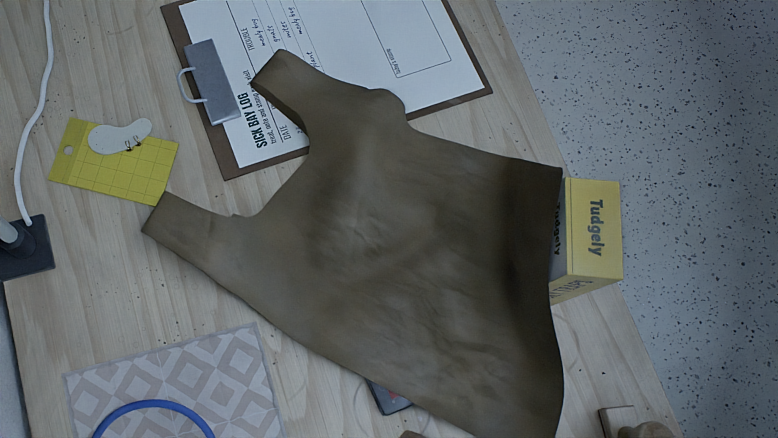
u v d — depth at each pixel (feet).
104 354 2.239
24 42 2.556
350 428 2.152
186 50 2.484
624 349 2.188
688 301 5.007
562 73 5.523
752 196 5.200
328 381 2.192
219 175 2.390
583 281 1.869
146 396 2.196
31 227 2.328
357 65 2.469
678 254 5.102
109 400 2.196
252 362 2.213
